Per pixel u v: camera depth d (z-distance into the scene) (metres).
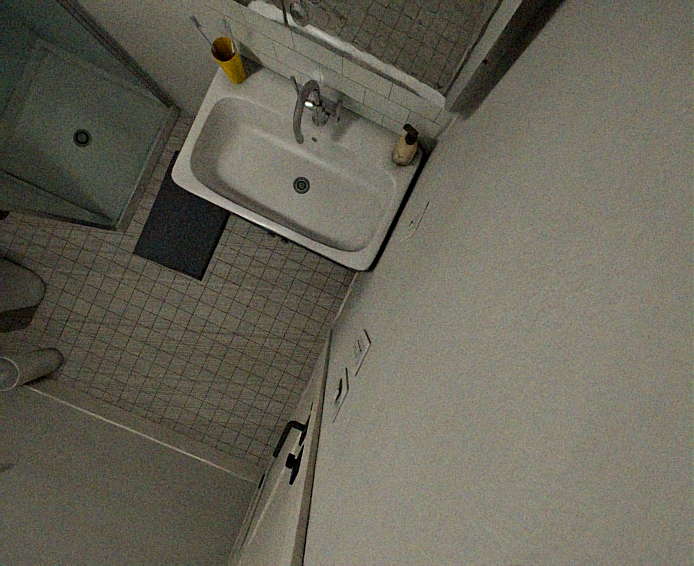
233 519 1.382
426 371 0.233
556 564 0.087
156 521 1.224
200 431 1.732
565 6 0.309
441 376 0.206
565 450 0.100
